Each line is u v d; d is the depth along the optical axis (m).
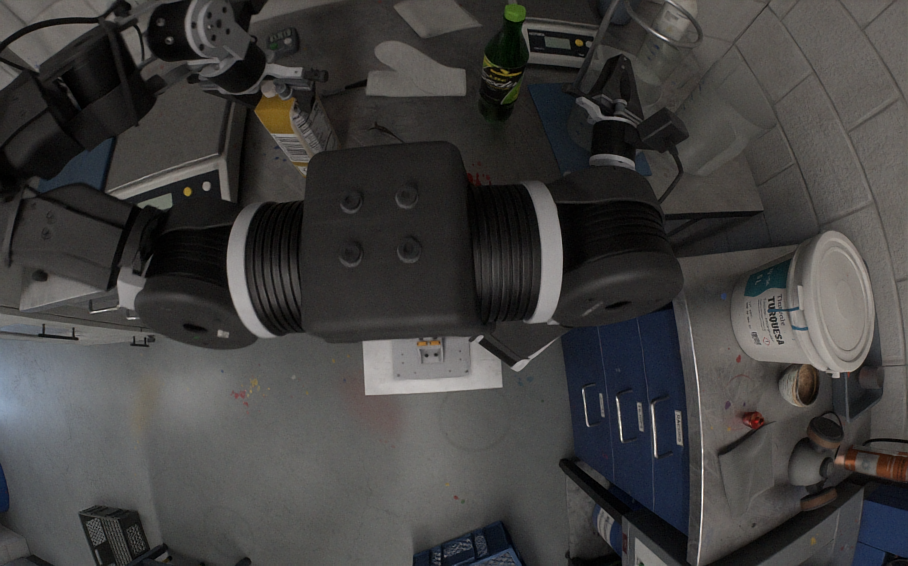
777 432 0.473
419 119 0.570
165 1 0.155
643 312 0.250
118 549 1.193
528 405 1.357
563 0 0.555
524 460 1.319
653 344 0.681
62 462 1.267
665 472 0.630
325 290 0.177
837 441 0.373
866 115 0.405
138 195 0.495
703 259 0.528
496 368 0.920
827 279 0.327
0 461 1.225
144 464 1.293
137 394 1.353
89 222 0.162
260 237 0.202
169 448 1.312
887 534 0.281
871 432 0.464
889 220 0.414
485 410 1.355
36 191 0.144
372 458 1.323
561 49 0.561
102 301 0.714
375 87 0.568
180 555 1.214
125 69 0.163
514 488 1.299
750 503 0.451
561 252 0.199
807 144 0.622
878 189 0.430
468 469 1.315
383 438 1.337
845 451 0.454
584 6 0.554
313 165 0.190
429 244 0.180
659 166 0.557
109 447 1.300
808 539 0.381
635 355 0.761
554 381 1.372
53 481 1.239
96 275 0.173
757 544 0.437
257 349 1.395
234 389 1.365
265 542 1.248
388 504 1.290
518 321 0.337
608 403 0.927
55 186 0.556
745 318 0.469
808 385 0.448
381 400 1.362
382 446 1.331
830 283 0.326
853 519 0.376
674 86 0.593
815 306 0.315
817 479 0.395
